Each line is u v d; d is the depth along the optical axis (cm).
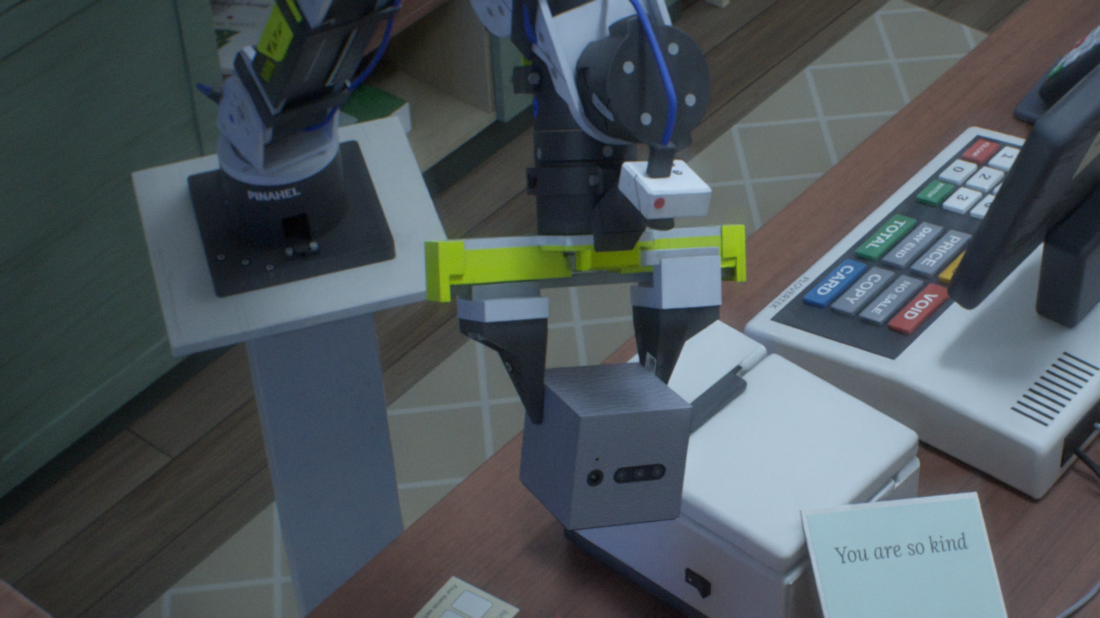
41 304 261.4
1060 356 159.0
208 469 286.2
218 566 273.6
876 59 354.6
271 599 269.9
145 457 287.6
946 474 158.1
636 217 117.6
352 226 169.8
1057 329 161.1
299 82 151.8
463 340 305.0
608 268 119.8
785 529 137.6
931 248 168.4
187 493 283.0
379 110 316.7
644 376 124.1
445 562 151.3
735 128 340.6
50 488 283.2
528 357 119.8
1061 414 154.7
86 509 280.6
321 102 158.2
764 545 136.9
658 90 114.0
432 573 150.5
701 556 142.0
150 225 172.1
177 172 177.0
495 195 328.3
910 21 362.8
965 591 140.8
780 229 177.7
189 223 172.3
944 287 164.9
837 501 139.4
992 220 146.3
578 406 118.7
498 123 332.9
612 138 117.2
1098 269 159.5
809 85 349.1
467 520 154.1
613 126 114.0
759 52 356.0
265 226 166.6
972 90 192.0
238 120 161.6
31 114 246.7
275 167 163.3
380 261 169.0
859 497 140.8
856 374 159.8
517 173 332.2
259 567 273.6
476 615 147.7
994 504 156.1
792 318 164.4
